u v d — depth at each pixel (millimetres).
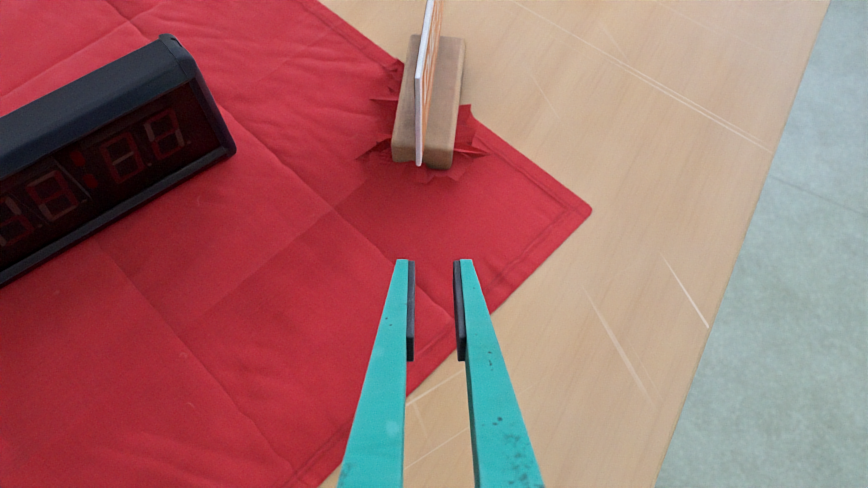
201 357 260
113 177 270
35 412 249
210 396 252
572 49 346
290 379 256
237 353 261
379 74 336
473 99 329
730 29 354
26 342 263
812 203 1183
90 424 247
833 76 1338
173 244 286
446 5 362
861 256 1130
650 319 270
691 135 318
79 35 349
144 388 254
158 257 282
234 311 270
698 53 345
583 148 314
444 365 260
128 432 245
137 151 267
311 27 352
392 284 160
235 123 318
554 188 301
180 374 257
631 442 245
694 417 991
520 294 275
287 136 315
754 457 962
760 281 1105
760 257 1128
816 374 1025
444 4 363
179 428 246
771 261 1124
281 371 257
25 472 238
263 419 248
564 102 328
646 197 300
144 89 243
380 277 278
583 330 267
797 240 1145
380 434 120
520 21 356
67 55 341
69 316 269
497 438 119
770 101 329
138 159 271
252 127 317
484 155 307
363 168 305
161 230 289
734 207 297
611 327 268
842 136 1260
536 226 291
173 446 243
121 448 243
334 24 353
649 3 364
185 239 287
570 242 288
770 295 1092
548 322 269
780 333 1059
